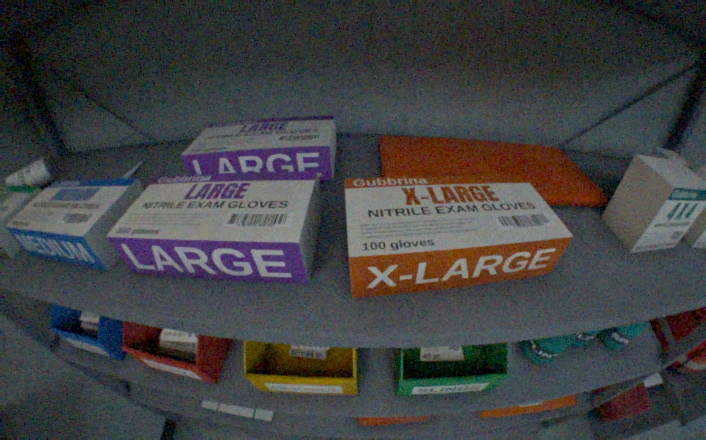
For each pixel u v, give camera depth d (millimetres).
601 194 433
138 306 255
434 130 592
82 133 527
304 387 500
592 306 285
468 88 529
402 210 298
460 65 498
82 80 438
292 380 466
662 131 561
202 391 506
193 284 287
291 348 597
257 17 424
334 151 489
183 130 562
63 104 464
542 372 577
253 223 273
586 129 577
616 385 710
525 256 287
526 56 478
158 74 468
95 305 247
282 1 409
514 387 554
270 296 285
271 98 533
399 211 297
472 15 433
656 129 559
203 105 528
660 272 323
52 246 258
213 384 523
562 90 519
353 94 537
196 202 295
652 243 345
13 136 409
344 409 517
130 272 287
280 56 477
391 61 494
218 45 449
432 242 265
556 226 290
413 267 269
